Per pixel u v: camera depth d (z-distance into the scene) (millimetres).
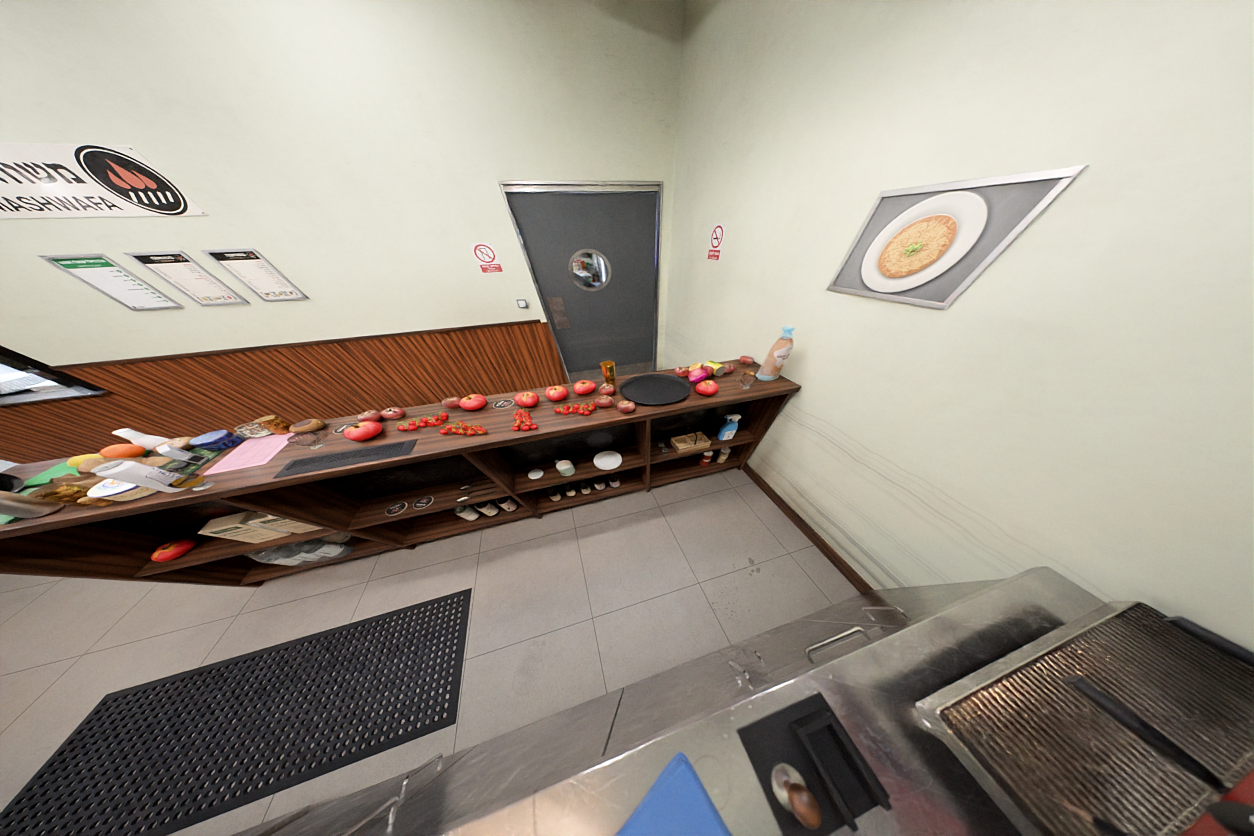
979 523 816
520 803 431
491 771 645
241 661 1177
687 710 616
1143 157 452
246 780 915
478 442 982
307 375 2029
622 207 1752
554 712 1031
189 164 1186
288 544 1252
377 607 1345
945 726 417
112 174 1154
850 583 1373
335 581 1454
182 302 1533
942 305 730
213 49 1006
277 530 1183
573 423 1064
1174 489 519
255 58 1041
